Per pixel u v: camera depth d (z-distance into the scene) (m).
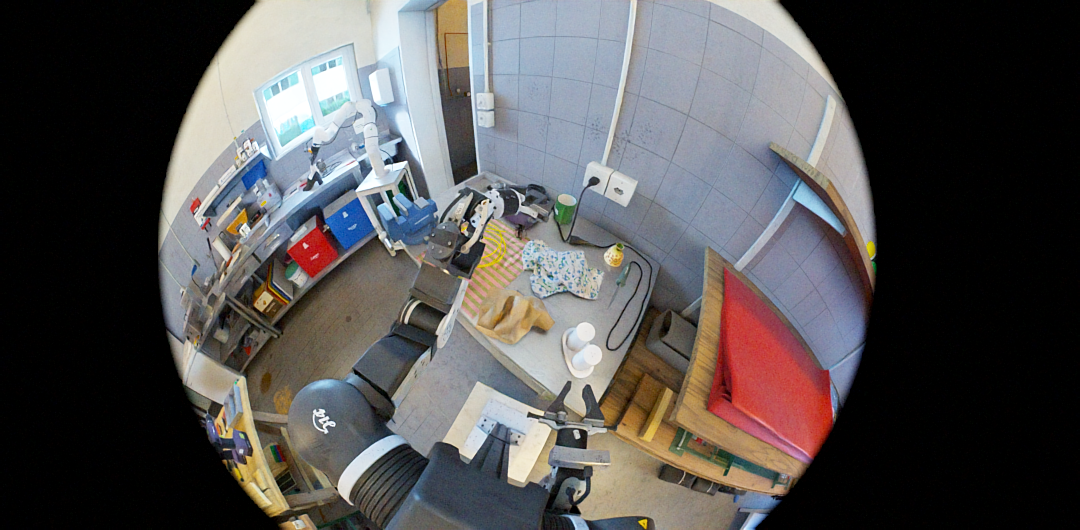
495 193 0.363
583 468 0.171
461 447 0.536
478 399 0.677
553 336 0.494
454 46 1.575
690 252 0.542
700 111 0.297
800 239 0.178
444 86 1.838
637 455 0.717
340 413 0.099
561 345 0.478
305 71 0.625
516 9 0.377
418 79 1.104
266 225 0.721
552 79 0.525
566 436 0.239
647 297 0.562
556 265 0.611
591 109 0.519
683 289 0.629
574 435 0.236
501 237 0.707
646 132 0.449
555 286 0.558
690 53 0.210
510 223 0.769
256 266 0.682
